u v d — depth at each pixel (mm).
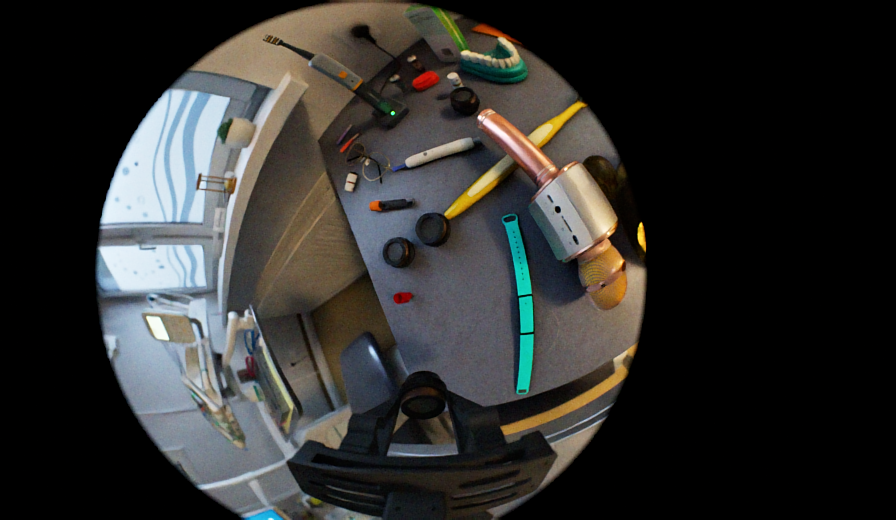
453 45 120
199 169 457
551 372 129
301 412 300
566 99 68
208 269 1028
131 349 512
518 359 162
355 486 51
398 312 282
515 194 162
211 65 100
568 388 331
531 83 95
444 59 166
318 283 1104
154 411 444
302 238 620
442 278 234
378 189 300
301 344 1792
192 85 154
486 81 142
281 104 221
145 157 223
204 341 428
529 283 153
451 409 123
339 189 370
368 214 317
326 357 1756
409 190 260
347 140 353
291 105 232
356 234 338
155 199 395
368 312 1342
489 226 189
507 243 175
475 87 158
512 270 173
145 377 528
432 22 81
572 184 72
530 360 146
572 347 115
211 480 420
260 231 712
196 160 415
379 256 304
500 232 180
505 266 178
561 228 92
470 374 203
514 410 474
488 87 145
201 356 324
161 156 282
